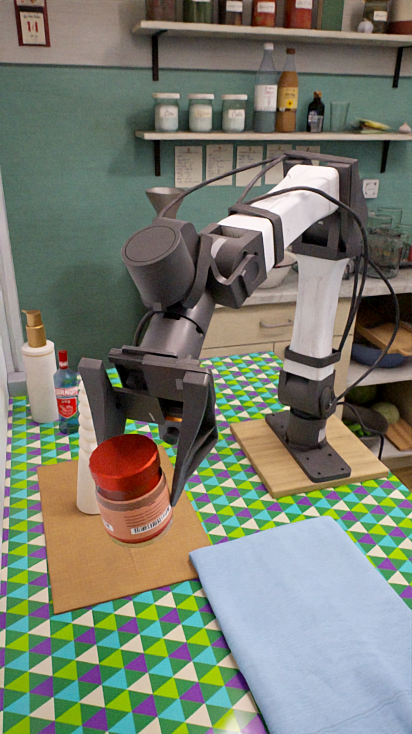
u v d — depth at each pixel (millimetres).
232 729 521
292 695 536
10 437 965
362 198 726
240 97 1860
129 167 2028
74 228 2069
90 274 2159
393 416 2418
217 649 597
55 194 2000
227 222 603
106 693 550
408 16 1908
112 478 435
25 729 517
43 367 962
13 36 1764
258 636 601
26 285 2111
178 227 492
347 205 696
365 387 2530
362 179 2290
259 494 836
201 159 2081
